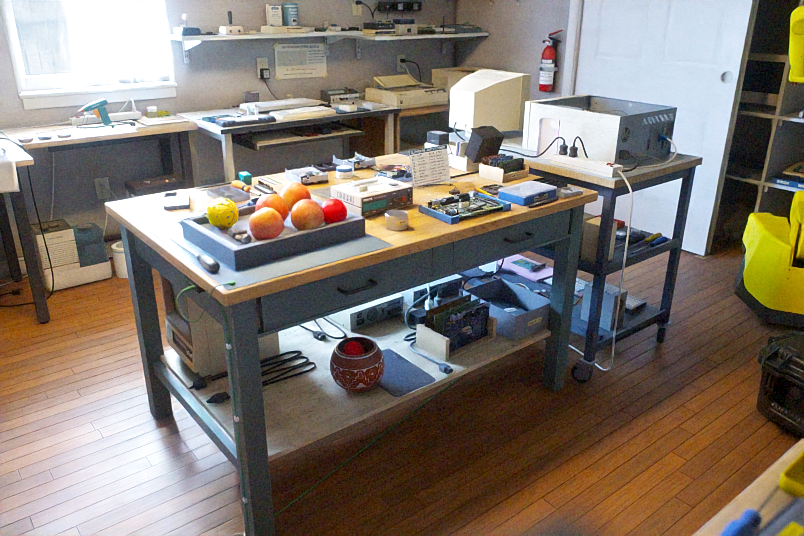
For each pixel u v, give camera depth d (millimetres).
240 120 3328
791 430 2213
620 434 2224
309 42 4086
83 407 2345
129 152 3610
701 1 3410
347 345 2022
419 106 4143
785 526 703
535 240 2106
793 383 2147
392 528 1825
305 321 1624
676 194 3769
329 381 2070
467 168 2427
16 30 3207
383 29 4044
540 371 2594
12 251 3290
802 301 2811
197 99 3756
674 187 3768
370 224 1862
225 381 2066
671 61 3614
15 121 3227
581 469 2058
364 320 2404
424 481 2003
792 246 2833
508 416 2315
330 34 3877
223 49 3763
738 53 3326
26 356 2670
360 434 2214
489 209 1950
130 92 3509
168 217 1907
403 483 1994
